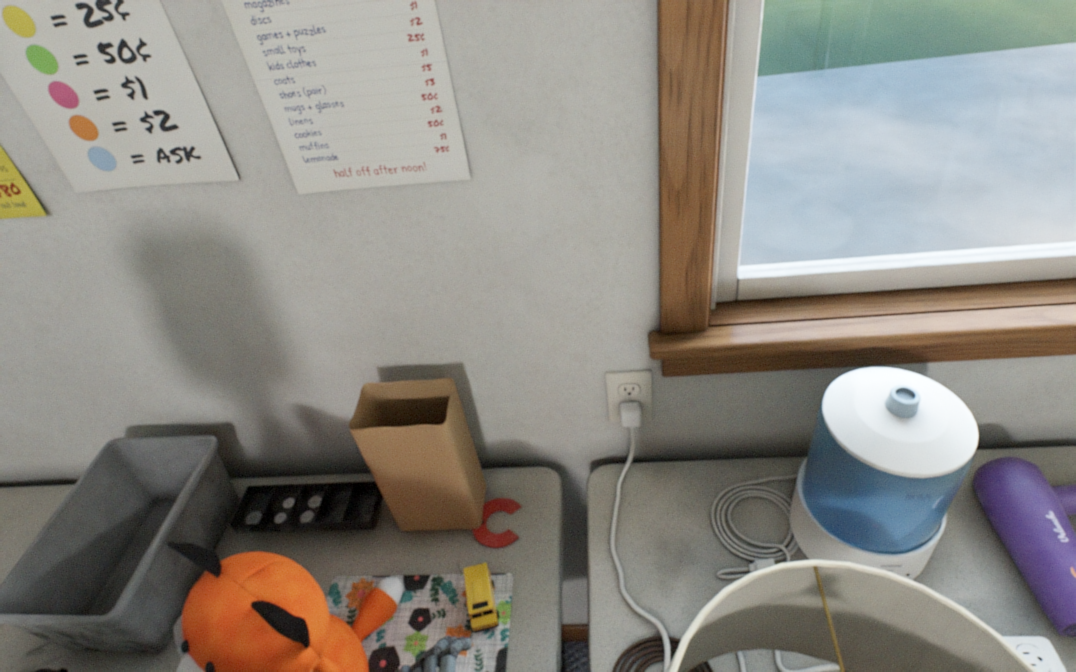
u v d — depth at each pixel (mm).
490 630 875
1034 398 946
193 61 677
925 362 891
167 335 949
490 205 775
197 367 992
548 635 861
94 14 649
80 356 989
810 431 1021
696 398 983
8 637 964
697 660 512
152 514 1102
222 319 922
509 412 1026
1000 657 326
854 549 801
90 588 980
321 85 686
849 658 486
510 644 859
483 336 919
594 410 1013
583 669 1510
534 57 657
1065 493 859
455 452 877
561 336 912
